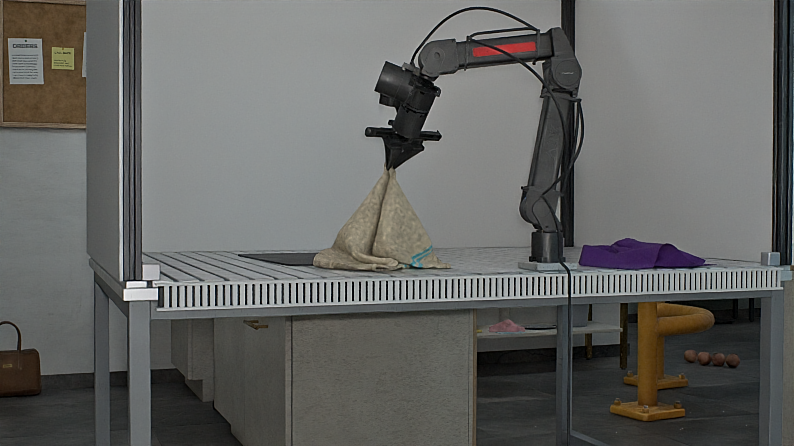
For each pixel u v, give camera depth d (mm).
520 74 2915
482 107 2875
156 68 2560
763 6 2185
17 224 4625
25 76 4609
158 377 4856
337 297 1735
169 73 2572
